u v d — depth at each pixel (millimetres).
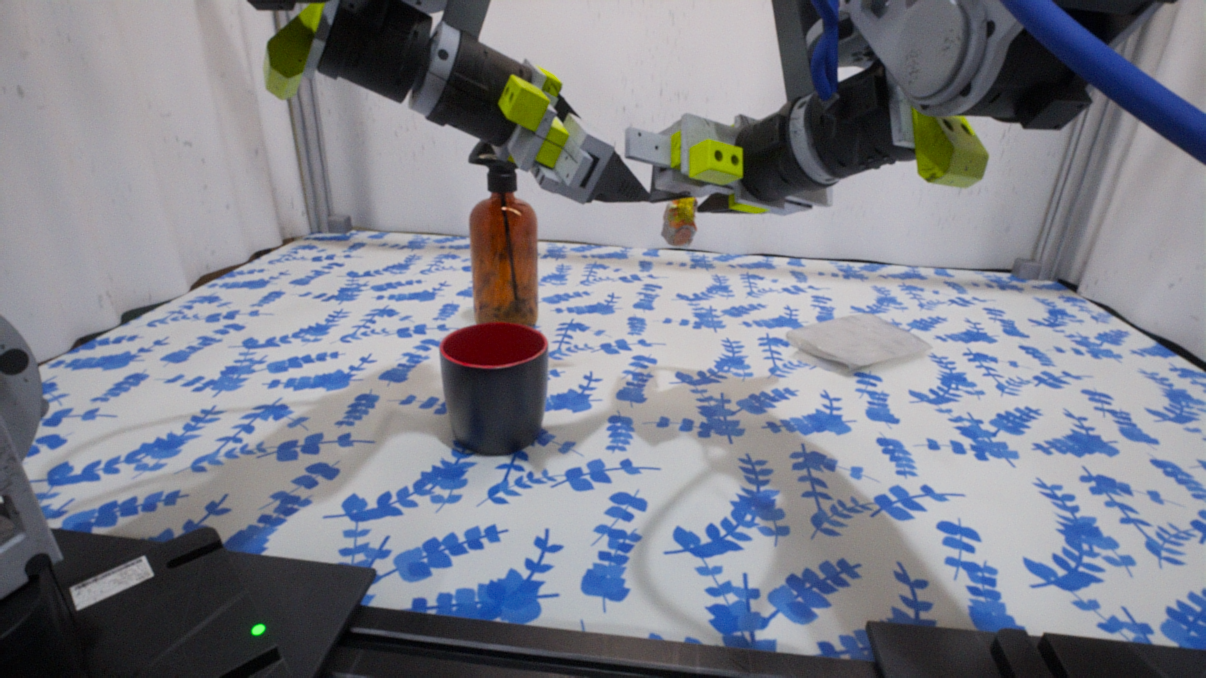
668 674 281
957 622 356
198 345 645
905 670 274
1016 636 280
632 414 554
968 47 253
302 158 996
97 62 632
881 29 302
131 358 613
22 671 195
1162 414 586
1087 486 479
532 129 369
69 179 614
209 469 458
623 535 413
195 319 705
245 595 286
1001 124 909
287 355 632
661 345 688
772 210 496
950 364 671
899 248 998
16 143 567
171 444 485
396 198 1050
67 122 624
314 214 1033
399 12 358
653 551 401
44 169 591
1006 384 633
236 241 876
